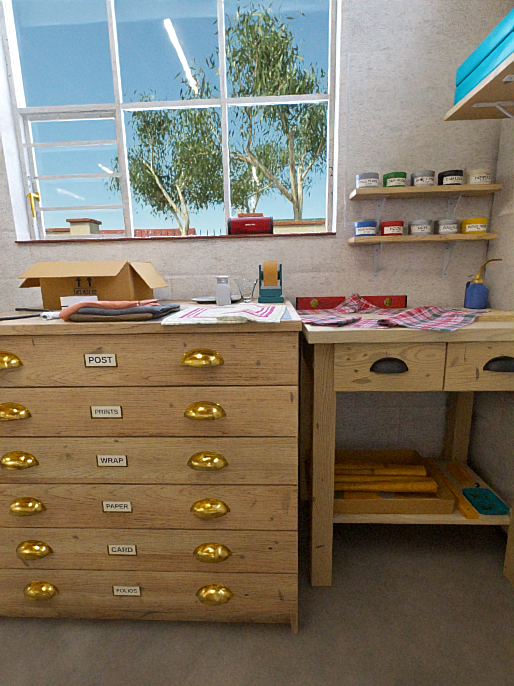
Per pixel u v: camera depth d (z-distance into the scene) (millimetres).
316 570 1112
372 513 1162
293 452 846
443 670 881
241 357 804
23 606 974
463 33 1254
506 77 911
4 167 1418
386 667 890
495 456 1354
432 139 1326
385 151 1342
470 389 953
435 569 1177
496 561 1203
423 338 917
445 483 1263
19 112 1460
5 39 1407
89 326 794
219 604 913
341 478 1270
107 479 883
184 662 912
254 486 869
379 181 1364
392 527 1373
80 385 835
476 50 1013
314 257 1433
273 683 861
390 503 1147
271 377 810
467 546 1271
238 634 979
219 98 1418
